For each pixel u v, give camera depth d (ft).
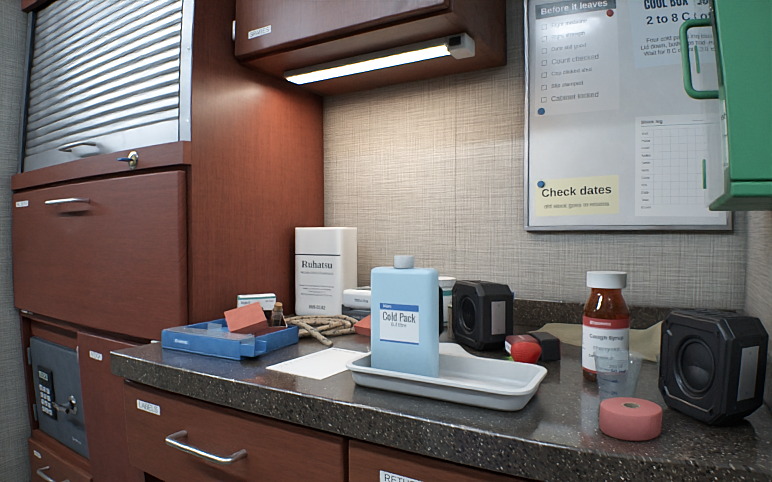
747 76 1.260
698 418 1.597
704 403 1.572
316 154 4.268
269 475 2.169
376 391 2.016
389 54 3.201
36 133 4.406
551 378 2.196
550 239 3.407
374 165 4.104
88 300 3.711
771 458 1.263
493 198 3.602
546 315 3.366
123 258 3.452
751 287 2.583
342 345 2.843
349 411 1.878
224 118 3.395
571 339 2.955
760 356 1.506
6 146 4.463
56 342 4.354
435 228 3.836
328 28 3.013
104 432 3.678
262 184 3.712
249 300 3.304
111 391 3.587
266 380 2.173
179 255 3.151
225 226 3.410
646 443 1.466
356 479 1.937
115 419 3.579
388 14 2.802
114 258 3.510
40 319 4.323
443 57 3.378
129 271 3.418
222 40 3.366
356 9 2.909
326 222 4.364
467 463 1.644
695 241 2.966
